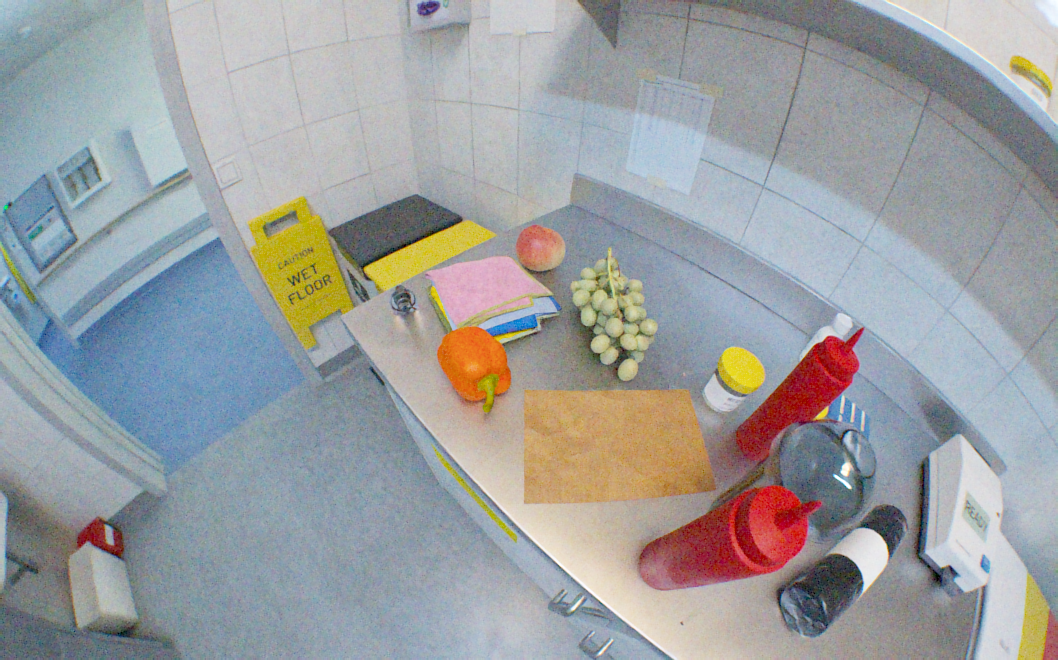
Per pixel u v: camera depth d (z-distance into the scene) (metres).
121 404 1.237
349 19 0.677
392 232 1.001
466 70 0.750
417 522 1.066
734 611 0.217
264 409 1.343
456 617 0.846
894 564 0.192
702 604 0.228
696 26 0.346
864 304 0.375
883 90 0.195
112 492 0.715
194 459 1.112
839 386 0.212
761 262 0.493
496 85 0.718
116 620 0.407
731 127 0.418
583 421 0.374
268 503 1.044
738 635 0.199
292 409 1.356
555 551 0.277
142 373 1.421
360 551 0.973
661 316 0.498
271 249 0.941
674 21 0.364
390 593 0.883
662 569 0.216
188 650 0.536
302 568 0.896
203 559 0.820
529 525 0.295
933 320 0.270
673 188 0.566
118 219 1.489
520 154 0.807
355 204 1.132
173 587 0.692
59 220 0.994
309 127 0.835
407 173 1.213
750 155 0.422
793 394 0.258
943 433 0.276
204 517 0.942
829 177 0.337
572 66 0.553
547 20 0.510
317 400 1.399
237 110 0.633
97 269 1.512
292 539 0.964
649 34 0.409
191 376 1.441
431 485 1.167
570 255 0.606
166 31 0.318
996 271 0.144
